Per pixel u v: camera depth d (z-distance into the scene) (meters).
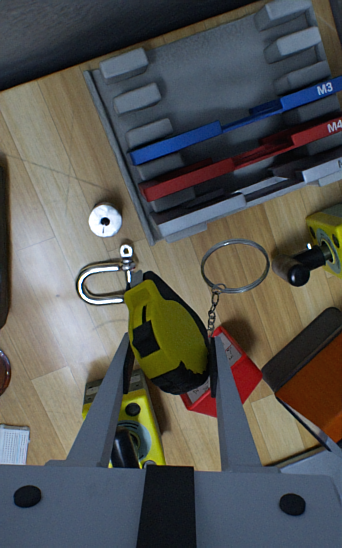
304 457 0.644
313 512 0.133
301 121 0.513
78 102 0.533
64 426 0.607
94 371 0.598
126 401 0.534
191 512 0.124
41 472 0.140
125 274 0.565
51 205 0.551
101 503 0.131
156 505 0.126
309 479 0.144
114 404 0.198
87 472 0.141
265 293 0.607
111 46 0.612
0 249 0.519
